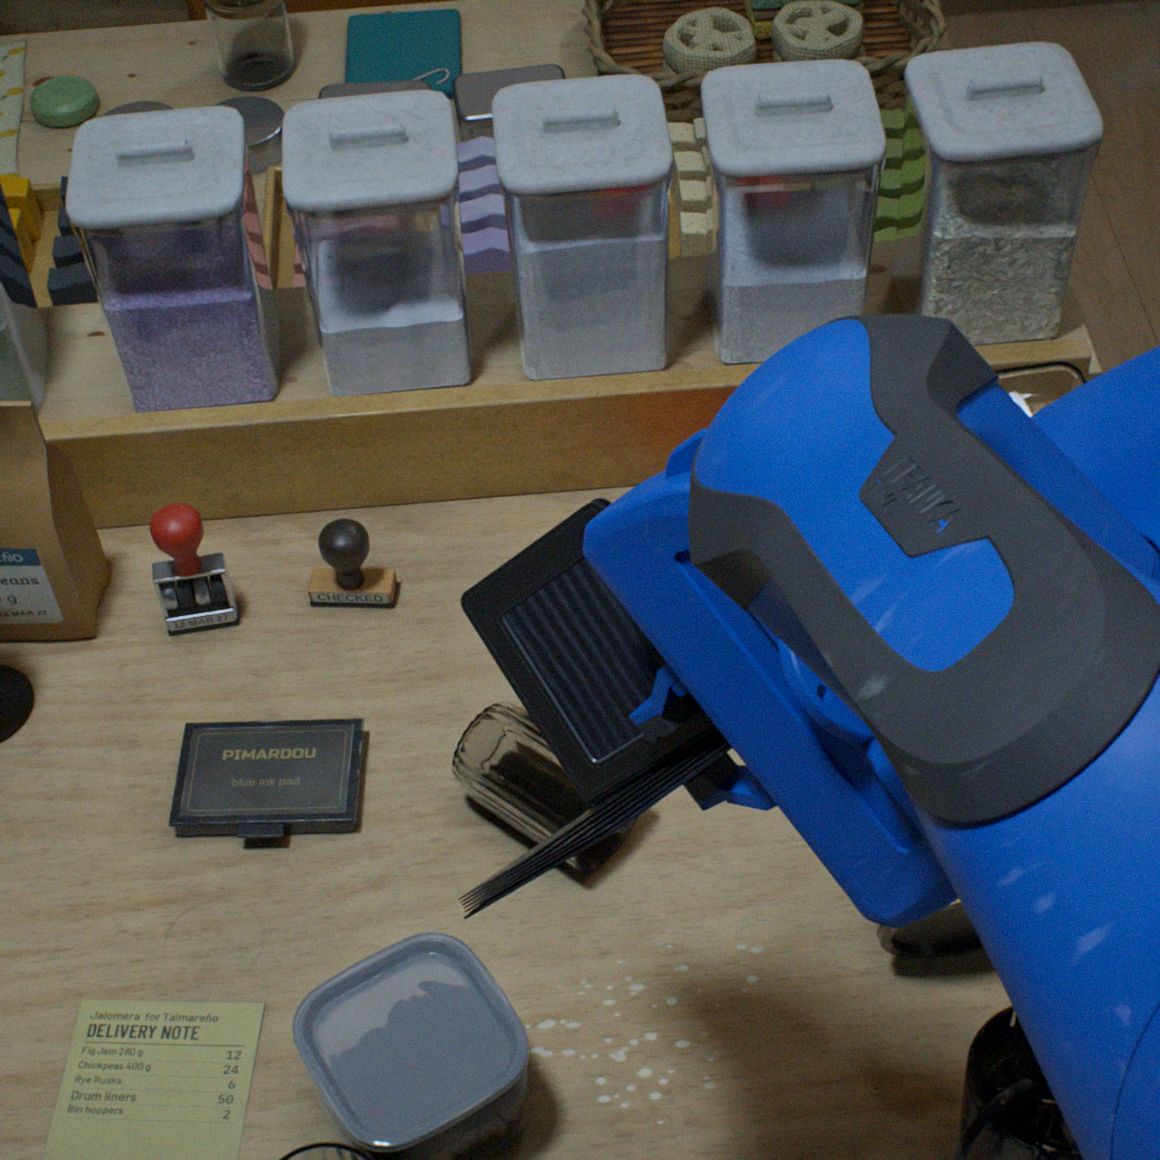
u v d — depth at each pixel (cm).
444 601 130.4
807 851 116.2
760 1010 109.4
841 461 49.4
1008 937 37.1
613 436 132.7
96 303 148.3
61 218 166.3
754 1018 109.1
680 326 143.6
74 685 127.0
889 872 75.5
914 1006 109.2
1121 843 35.2
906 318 54.9
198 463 132.0
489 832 118.1
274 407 130.4
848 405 51.4
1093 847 35.6
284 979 112.1
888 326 54.3
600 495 136.2
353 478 134.1
